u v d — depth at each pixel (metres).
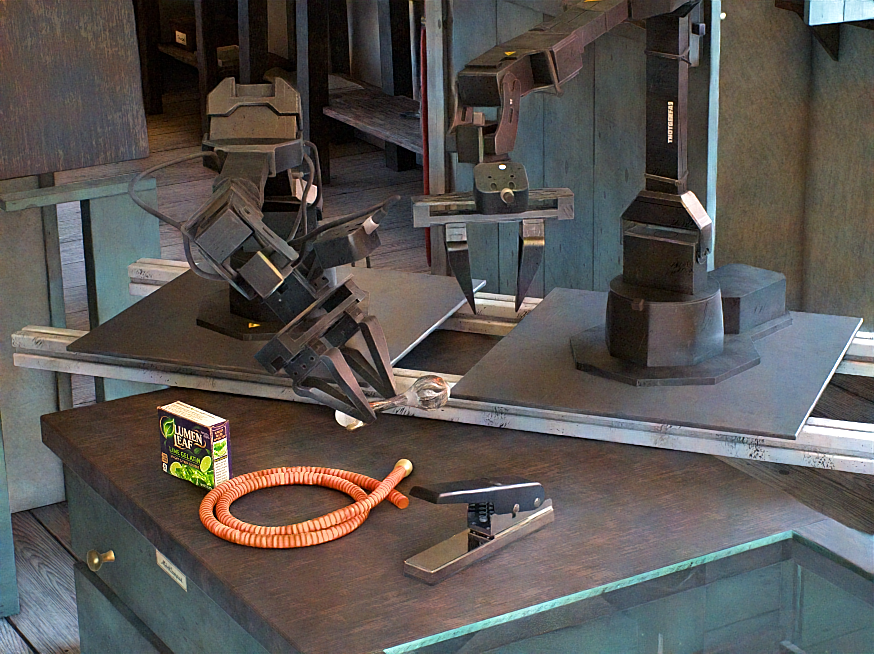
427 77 4.629
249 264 1.846
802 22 4.933
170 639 2.098
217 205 1.868
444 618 1.826
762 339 2.357
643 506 2.043
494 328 2.521
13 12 3.242
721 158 4.923
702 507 2.038
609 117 3.938
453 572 1.904
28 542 4.099
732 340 2.329
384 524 2.015
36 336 2.433
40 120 3.295
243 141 2.091
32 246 4.090
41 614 3.804
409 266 5.750
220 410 2.308
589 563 1.924
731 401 2.178
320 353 1.809
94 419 2.290
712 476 2.109
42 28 3.270
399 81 6.611
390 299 2.518
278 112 2.128
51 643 3.697
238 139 2.099
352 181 6.605
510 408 2.237
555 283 4.233
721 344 2.287
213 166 2.096
